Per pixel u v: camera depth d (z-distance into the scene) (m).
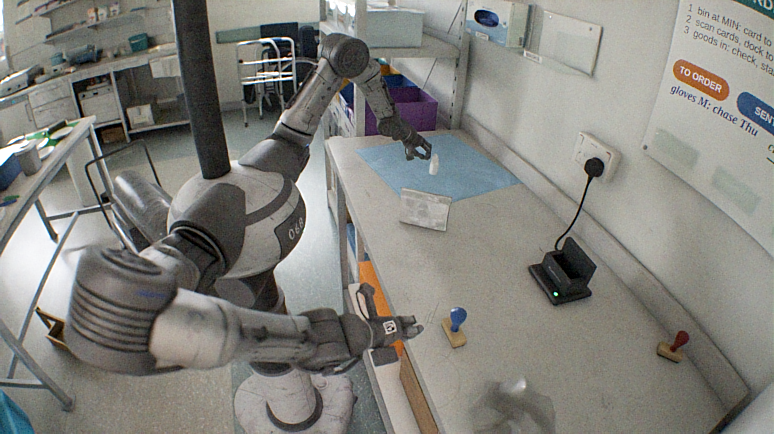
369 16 2.302
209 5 3.222
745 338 0.422
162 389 1.318
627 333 0.596
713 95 0.439
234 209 0.524
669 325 0.587
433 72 1.523
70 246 1.979
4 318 1.397
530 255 0.774
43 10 2.278
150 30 3.141
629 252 0.702
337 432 1.033
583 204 0.827
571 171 0.850
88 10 2.566
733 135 0.418
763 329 0.385
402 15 1.742
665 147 0.564
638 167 0.649
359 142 1.197
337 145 1.174
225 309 0.280
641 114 0.616
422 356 0.567
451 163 1.101
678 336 0.514
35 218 2.197
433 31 1.389
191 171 2.809
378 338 0.443
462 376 0.538
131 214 1.663
